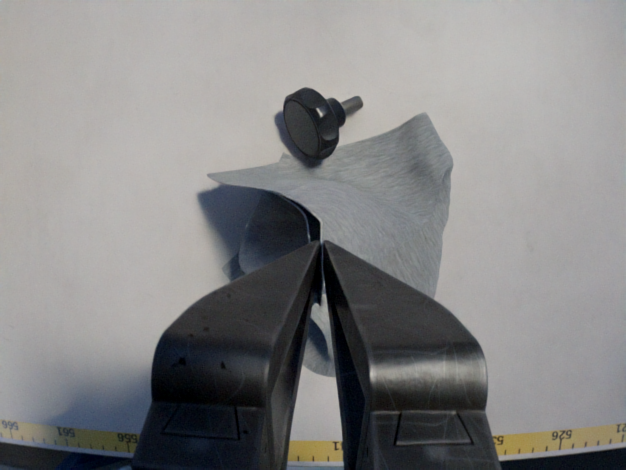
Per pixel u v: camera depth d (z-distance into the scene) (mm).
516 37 257
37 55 274
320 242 144
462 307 275
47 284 290
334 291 117
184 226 280
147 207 280
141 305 287
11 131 281
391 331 78
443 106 264
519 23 255
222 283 282
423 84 263
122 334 290
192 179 277
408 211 259
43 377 297
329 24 263
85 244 285
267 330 79
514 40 257
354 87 266
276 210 264
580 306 271
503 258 271
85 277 288
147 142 276
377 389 70
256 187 191
